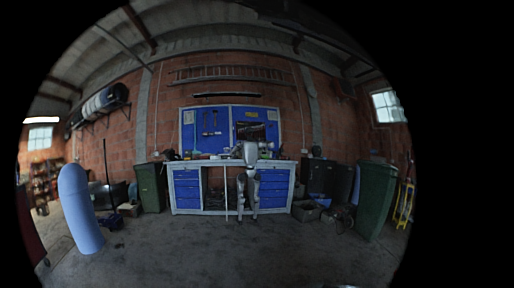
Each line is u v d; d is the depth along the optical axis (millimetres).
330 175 2068
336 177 2070
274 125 2266
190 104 2327
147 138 2542
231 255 1173
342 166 1812
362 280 304
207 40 1904
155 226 1708
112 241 1195
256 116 2256
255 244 1315
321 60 1622
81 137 2582
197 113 2325
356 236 896
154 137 2528
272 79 1915
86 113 1855
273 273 867
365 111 1369
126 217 1894
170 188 1988
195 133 2356
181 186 1972
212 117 2327
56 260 389
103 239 1125
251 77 1969
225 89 2206
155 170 1913
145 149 2577
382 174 522
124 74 2033
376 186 640
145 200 2058
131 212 1857
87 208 913
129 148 2614
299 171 2470
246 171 1627
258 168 1831
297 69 1860
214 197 2218
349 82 1168
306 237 1264
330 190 2138
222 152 2470
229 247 1302
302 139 2308
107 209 2063
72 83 1353
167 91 2270
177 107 2355
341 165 1838
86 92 2297
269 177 1849
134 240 1316
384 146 982
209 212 2030
